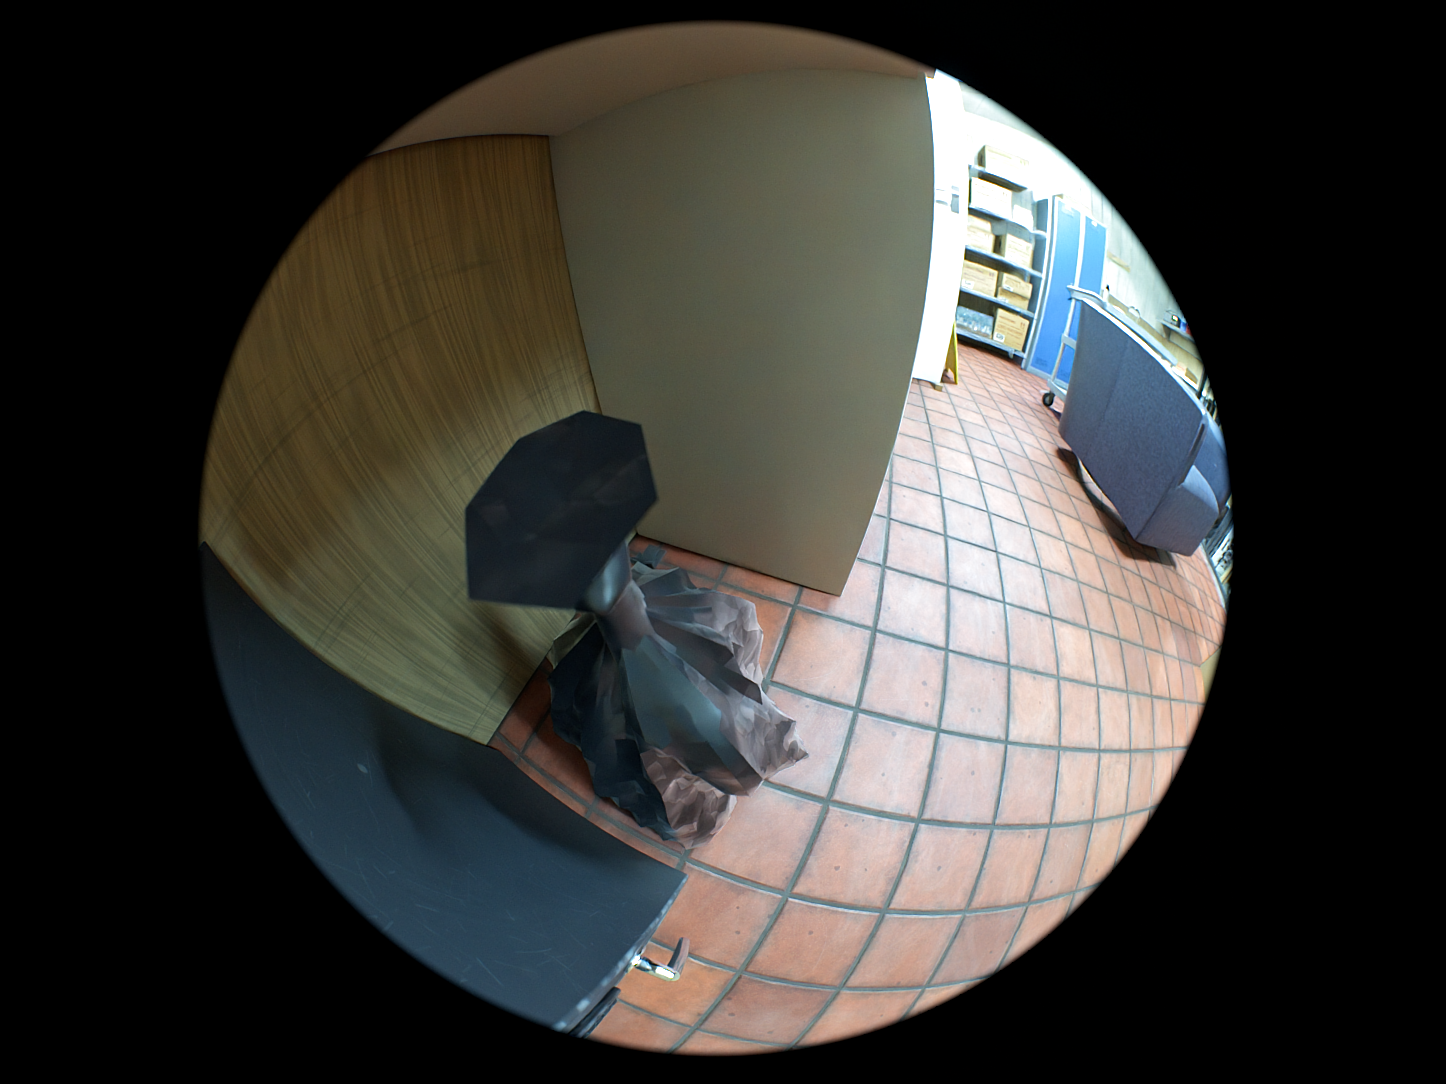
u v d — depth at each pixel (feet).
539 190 0.791
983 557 2.138
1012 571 2.009
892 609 1.945
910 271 0.736
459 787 0.682
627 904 0.551
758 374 1.273
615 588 0.501
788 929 0.778
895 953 0.535
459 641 1.238
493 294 0.918
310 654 0.470
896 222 0.632
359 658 0.738
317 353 0.388
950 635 1.760
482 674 1.391
